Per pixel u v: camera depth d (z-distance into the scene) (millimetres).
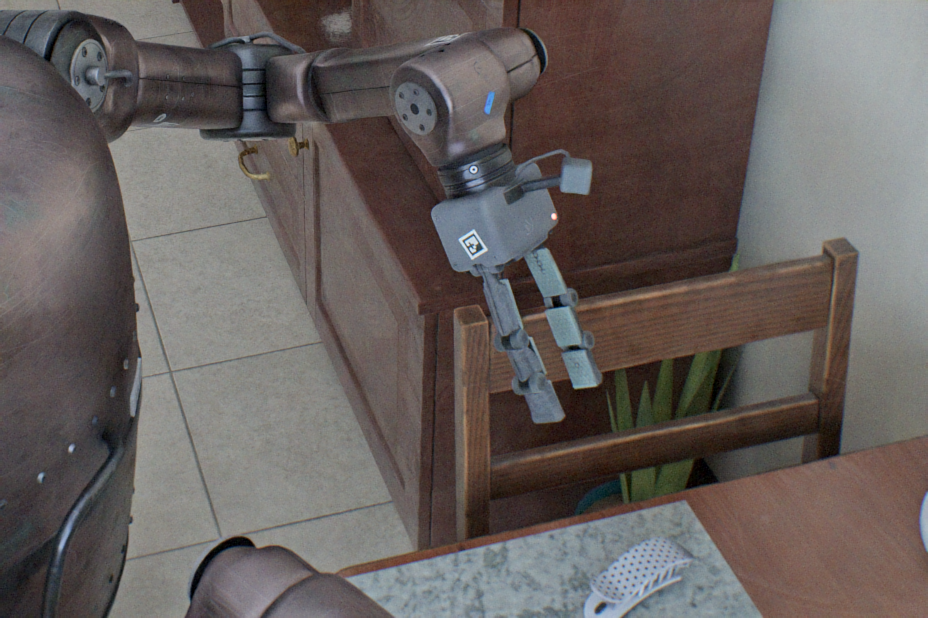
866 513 1410
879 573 1351
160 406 2646
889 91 1772
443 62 1261
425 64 1259
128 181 3230
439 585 1351
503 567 1366
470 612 1326
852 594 1332
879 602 1324
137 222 3105
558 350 1467
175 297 2898
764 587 1341
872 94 1806
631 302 1465
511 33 1314
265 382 2690
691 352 1506
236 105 1492
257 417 2616
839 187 1905
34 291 948
